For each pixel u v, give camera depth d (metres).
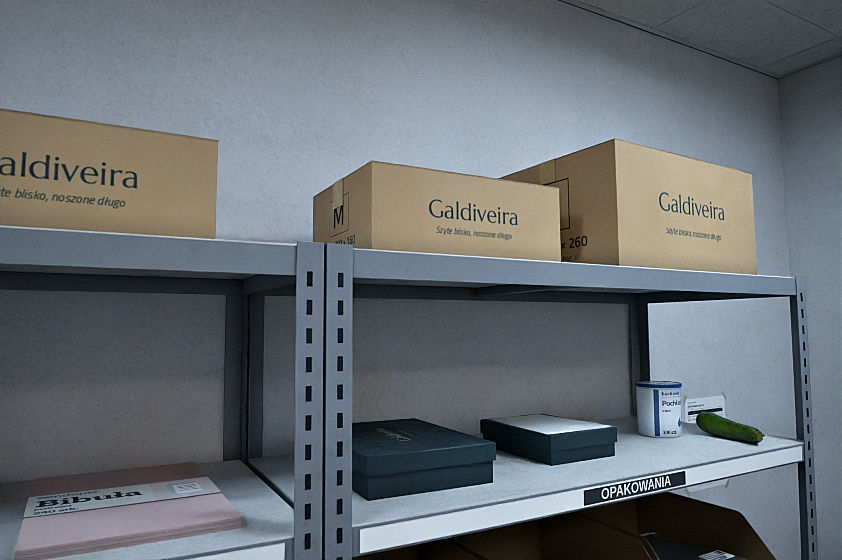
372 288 1.370
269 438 1.246
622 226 1.149
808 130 2.194
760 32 1.938
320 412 0.778
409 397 1.413
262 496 0.930
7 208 0.708
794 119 2.241
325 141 1.359
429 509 0.862
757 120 2.214
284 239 1.295
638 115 1.886
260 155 1.283
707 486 1.912
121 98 1.156
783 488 2.118
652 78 1.935
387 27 1.462
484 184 1.060
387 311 1.402
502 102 1.620
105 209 0.764
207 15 1.250
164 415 1.151
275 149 1.300
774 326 2.163
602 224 1.175
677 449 1.267
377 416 1.369
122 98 1.157
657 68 1.952
